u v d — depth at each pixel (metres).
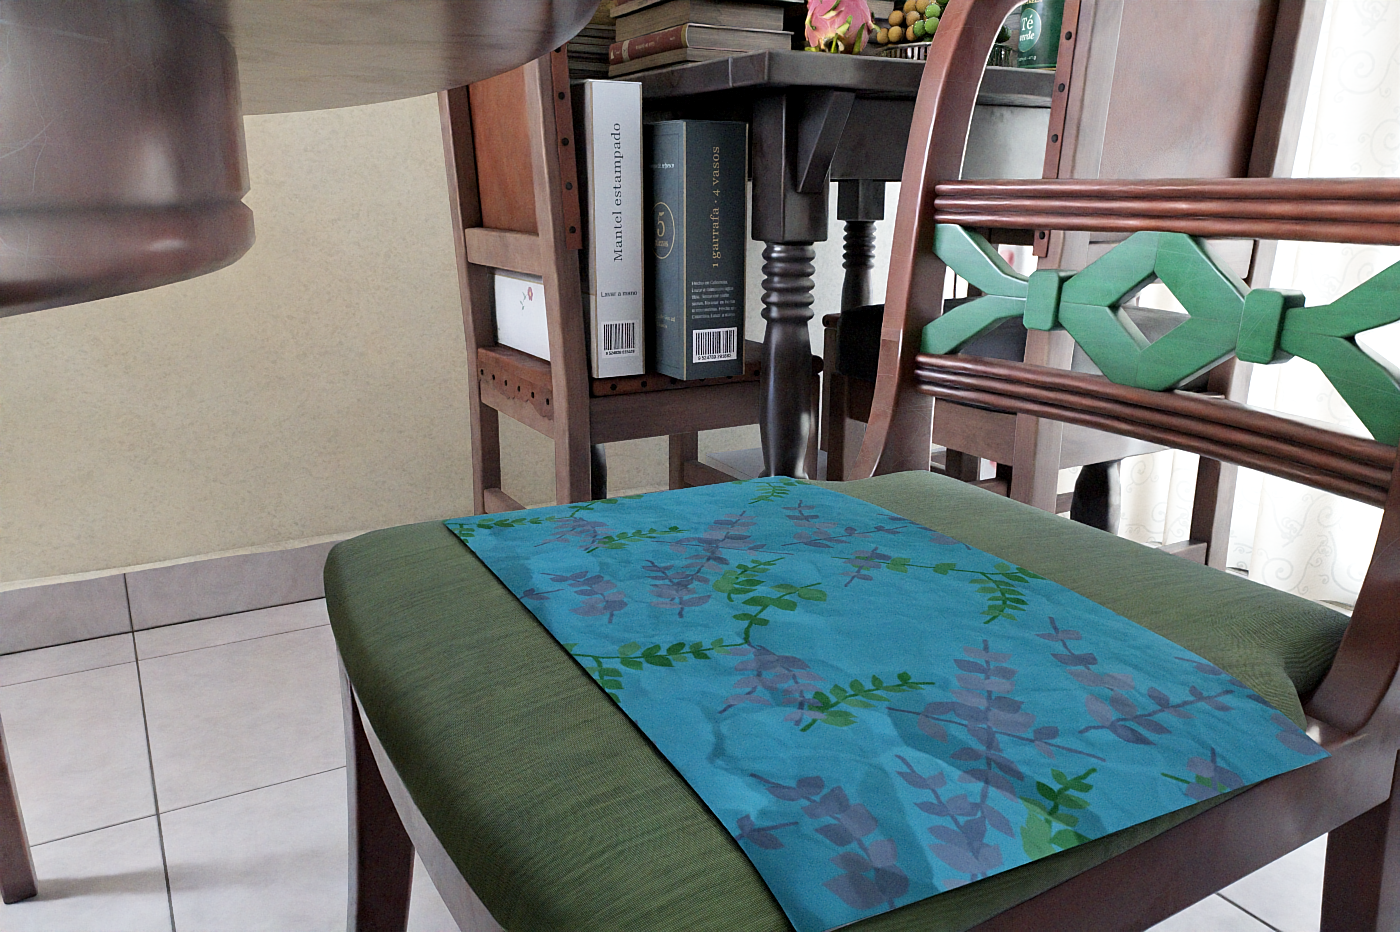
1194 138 1.165
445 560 0.582
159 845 1.100
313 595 1.750
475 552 0.584
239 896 1.021
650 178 1.229
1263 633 0.504
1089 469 1.571
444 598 0.532
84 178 0.168
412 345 1.746
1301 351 0.555
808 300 1.211
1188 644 0.482
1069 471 2.025
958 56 0.749
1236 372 1.273
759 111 1.177
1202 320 0.612
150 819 1.145
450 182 1.453
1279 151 1.194
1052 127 1.052
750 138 1.221
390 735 0.436
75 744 1.298
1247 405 0.598
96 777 1.226
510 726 0.409
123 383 1.546
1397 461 0.486
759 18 1.359
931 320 0.792
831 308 2.158
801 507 0.664
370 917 0.692
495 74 0.335
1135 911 0.409
